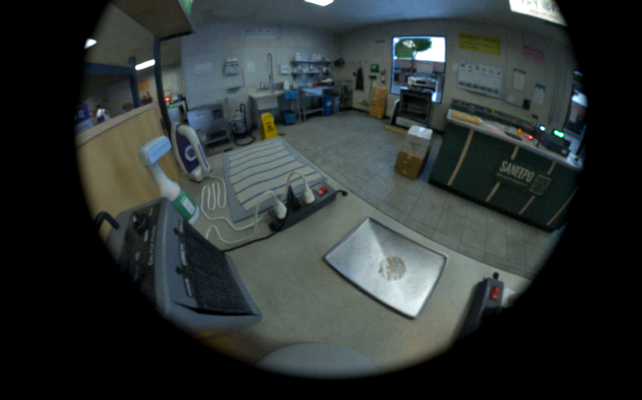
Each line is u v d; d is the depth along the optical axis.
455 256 0.148
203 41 1.927
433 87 2.602
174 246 0.051
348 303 0.117
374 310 0.094
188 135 0.339
